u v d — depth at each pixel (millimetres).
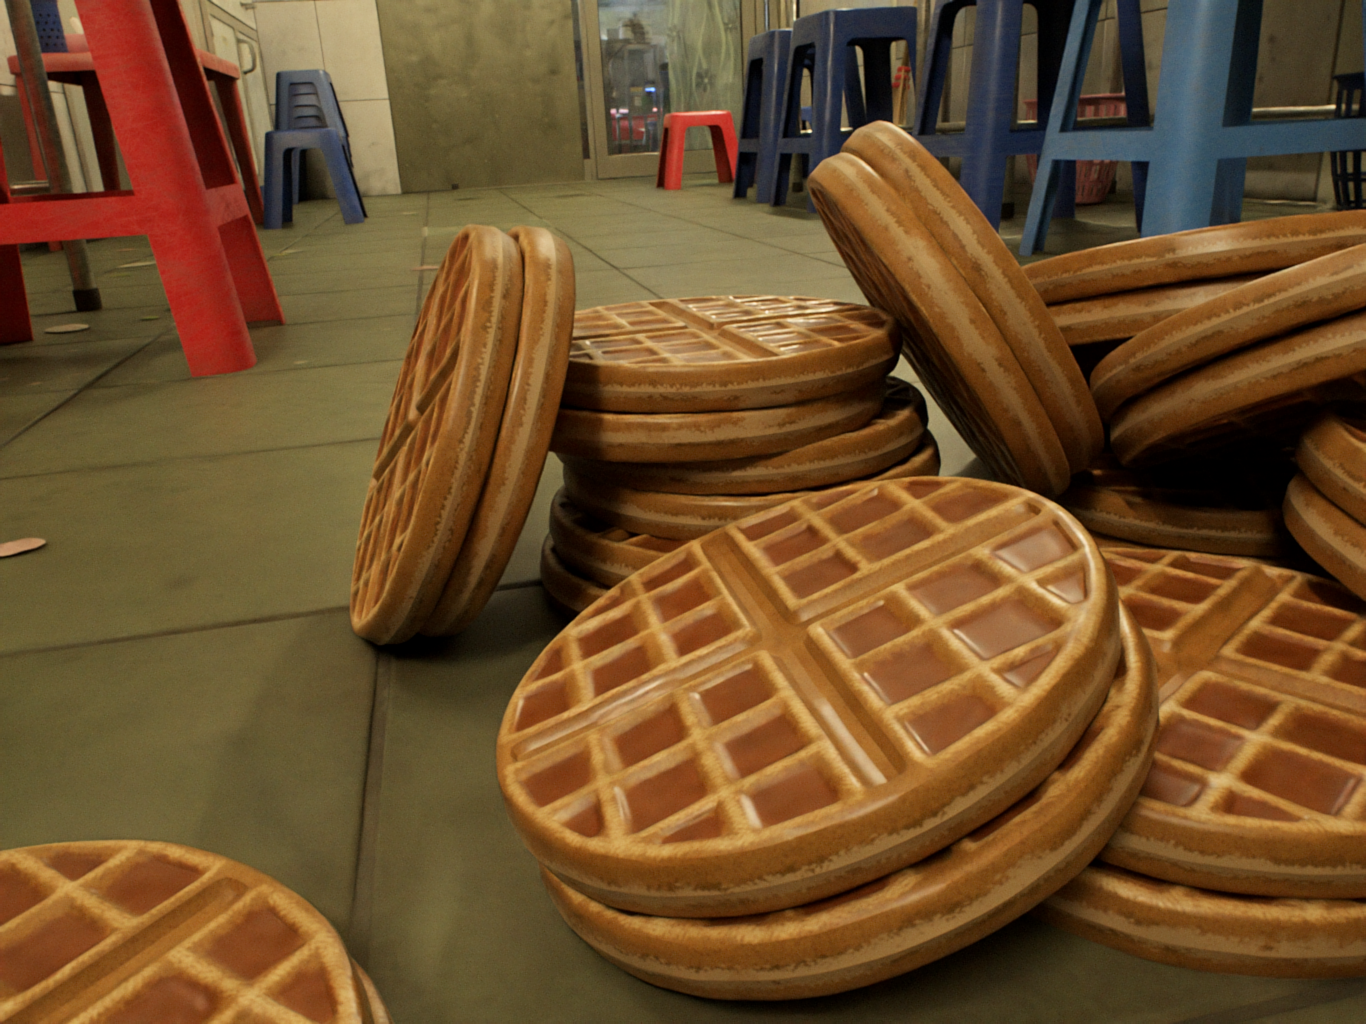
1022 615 258
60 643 459
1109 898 254
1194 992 245
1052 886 224
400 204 3892
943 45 1879
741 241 1939
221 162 1237
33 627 476
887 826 216
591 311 536
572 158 4908
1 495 672
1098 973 252
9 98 2708
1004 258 380
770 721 260
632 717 284
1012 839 220
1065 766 234
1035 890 222
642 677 300
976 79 1665
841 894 227
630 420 408
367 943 279
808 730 247
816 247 1778
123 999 208
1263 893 246
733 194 3169
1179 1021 241
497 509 370
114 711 399
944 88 3279
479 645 435
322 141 2953
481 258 386
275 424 811
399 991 259
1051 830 221
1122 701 244
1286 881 243
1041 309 382
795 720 254
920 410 467
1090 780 227
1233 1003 244
